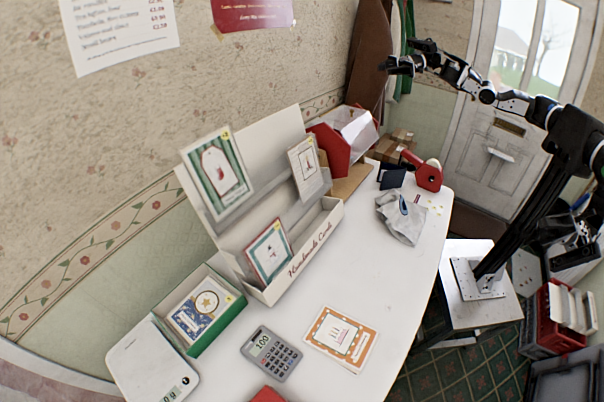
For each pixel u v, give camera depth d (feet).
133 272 1.540
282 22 1.715
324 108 2.955
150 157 1.363
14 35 0.373
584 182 2.762
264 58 1.780
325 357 1.374
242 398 1.177
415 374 2.856
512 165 4.257
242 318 1.629
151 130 1.290
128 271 1.497
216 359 1.382
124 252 1.424
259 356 1.368
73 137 0.885
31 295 0.829
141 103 1.154
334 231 2.241
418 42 1.680
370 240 2.123
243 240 1.637
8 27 0.323
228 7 1.261
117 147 1.140
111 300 1.415
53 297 0.978
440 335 2.315
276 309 1.678
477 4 2.699
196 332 1.475
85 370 1.257
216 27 1.286
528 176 4.024
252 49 1.634
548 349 1.990
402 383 2.789
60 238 0.975
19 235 0.731
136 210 1.412
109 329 1.444
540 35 2.142
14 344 0.676
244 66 1.660
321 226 1.964
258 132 1.559
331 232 2.234
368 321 1.543
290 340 1.487
